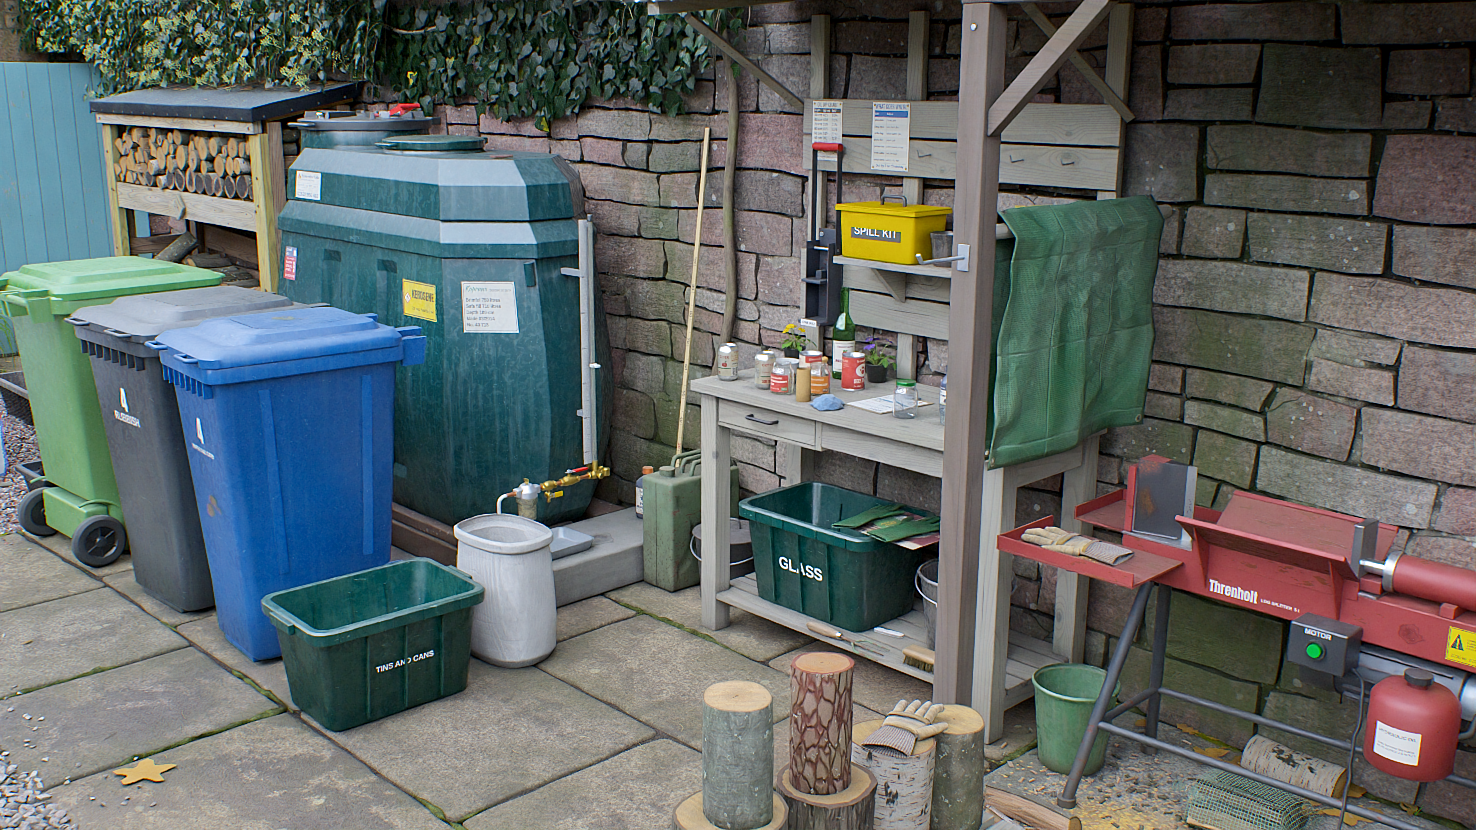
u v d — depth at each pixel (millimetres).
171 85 7931
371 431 4370
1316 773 3572
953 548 3304
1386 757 2870
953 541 3301
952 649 3359
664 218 5251
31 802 3524
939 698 3416
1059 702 3618
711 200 5047
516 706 4065
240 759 3743
